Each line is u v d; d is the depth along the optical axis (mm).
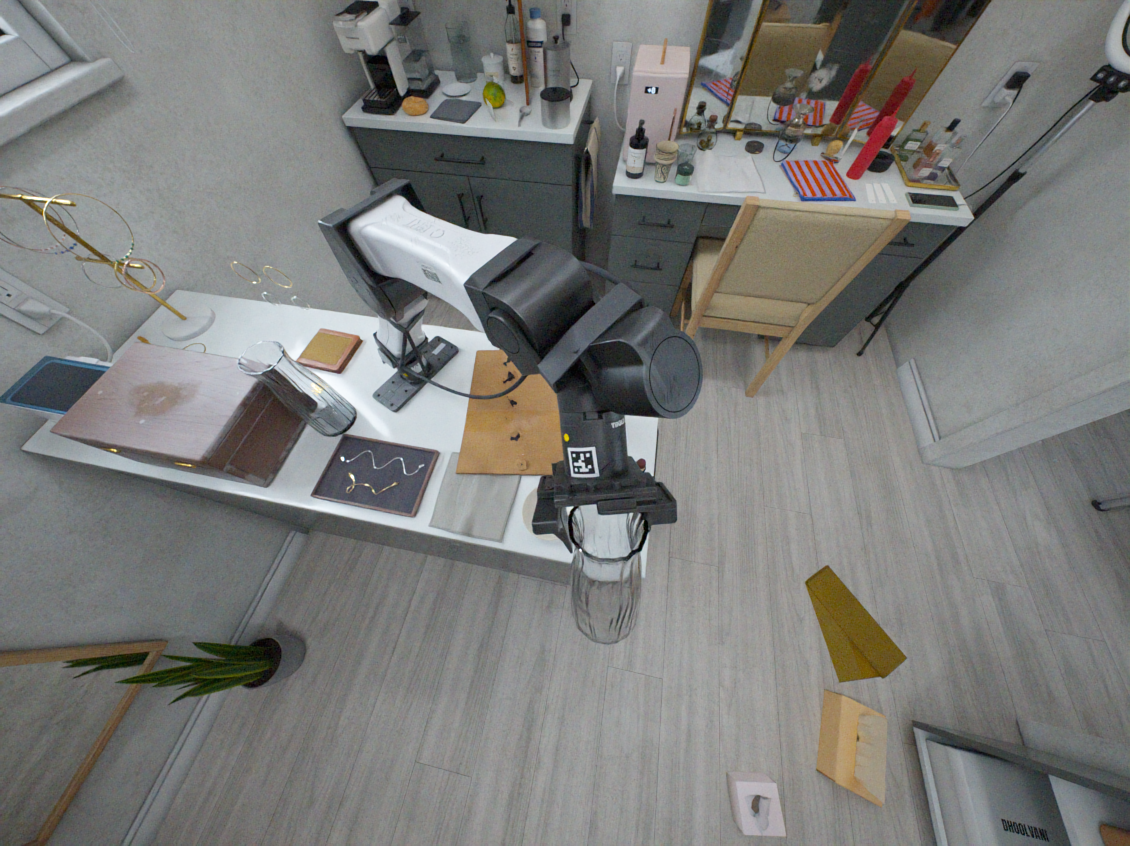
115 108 756
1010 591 1334
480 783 1110
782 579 1366
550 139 1228
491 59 1345
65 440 709
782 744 1141
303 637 1304
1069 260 1179
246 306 875
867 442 1627
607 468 286
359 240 329
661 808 1077
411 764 1134
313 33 1155
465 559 1220
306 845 1054
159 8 797
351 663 1264
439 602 1350
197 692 927
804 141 1420
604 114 1492
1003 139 1326
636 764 1125
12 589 724
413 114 1277
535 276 243
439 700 1210
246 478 606
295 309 867
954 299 1564
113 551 871
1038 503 1484
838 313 1614
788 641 1272
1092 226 1135
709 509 1497
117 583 889
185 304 882
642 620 1310
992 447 1376
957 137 1346
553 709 1193
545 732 1165
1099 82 1014
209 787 1117
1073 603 1312
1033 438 1284
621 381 226
